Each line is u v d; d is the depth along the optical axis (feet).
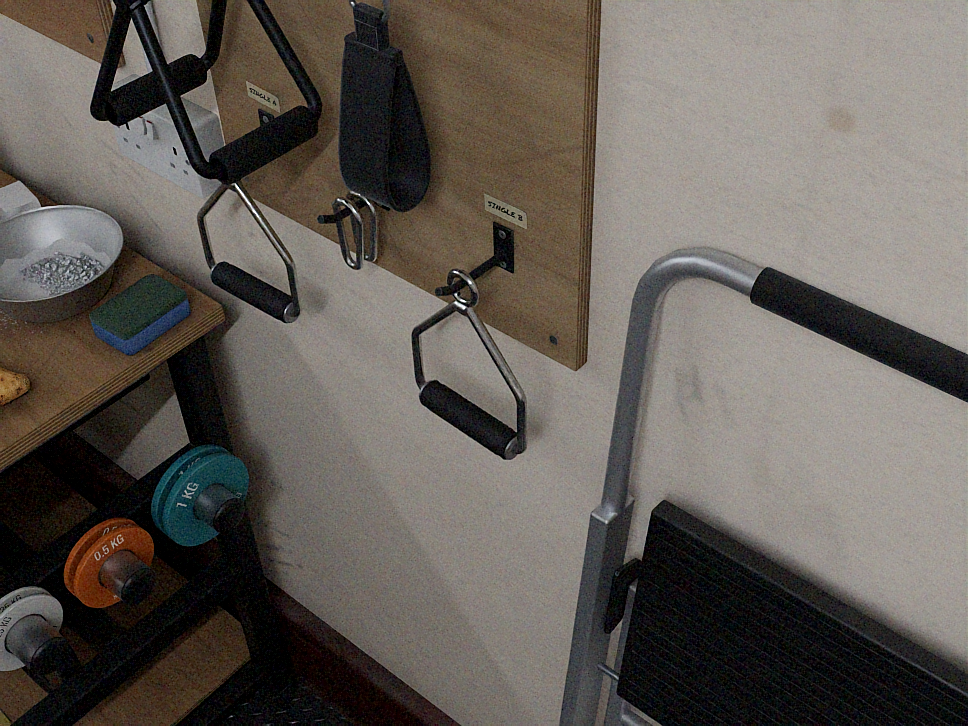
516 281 3.475
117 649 5.330
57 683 5.472
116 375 4.345
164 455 6.403
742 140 2.738
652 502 3.727
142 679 6.203
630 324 3.164
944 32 2.283
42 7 4.461
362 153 3.114
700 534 3.381
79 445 7.136
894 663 3.096
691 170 2.887
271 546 6.093
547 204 3.205
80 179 5.207
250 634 6.069
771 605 3.292
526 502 4.222
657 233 3.078
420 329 3.599
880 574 3.222
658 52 2.759
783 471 3.254
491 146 3.226
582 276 3.298
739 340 3.093
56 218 4.798
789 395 3.082
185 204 4.693
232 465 5.034
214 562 5.670
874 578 3.246
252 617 5.921
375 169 3.109
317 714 6.489
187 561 6.799
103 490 7.122
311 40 3.494
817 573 3.392
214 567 5.648
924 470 2.918
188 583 5.584
